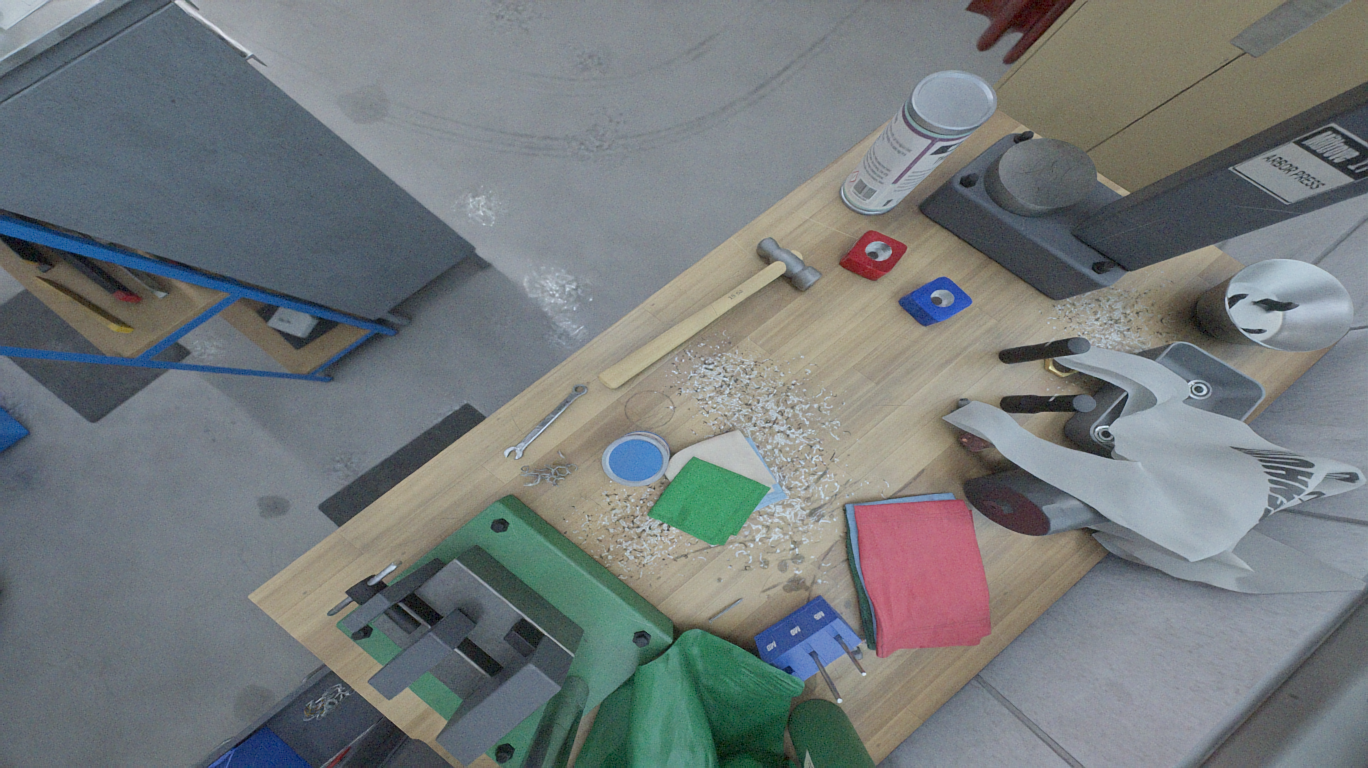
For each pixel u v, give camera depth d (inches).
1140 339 13.49
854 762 9.84
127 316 30.65
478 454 12.89
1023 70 28.17
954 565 12.05
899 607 11.82
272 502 46.82
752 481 12.31
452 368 48.94
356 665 12.08
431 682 10.95
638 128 53.14
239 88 21.92
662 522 12.65
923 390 13.24
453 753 8.61
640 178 52.25
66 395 47.87
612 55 54.49
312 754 15.54
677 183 52.19
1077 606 12.41
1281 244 20.66
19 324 48.92
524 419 13.04
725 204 51.86
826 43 54.93
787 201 14.06
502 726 8.69
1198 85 23.63
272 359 48.94
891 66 54.55
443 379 48.76
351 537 12.54
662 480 12.82
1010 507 10.97
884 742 11.90
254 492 46.95
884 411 13.15
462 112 53.28
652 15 55.31
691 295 13.60
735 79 54.15
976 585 11.96
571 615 11.19
